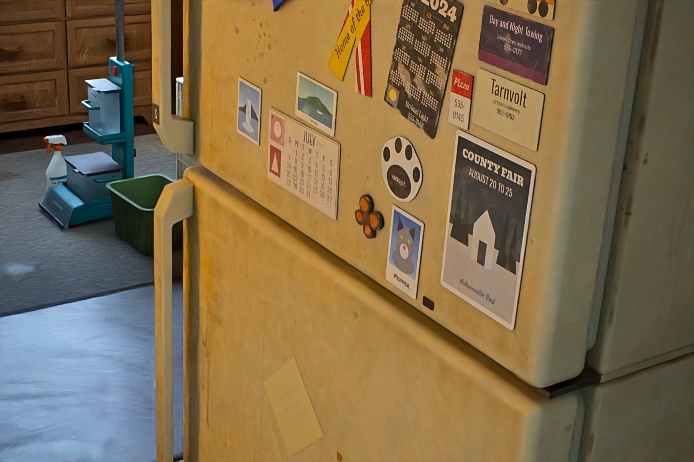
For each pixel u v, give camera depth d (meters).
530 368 1.015
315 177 1.263
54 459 3.054
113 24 5.455
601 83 0.919
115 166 4.541
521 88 0.960
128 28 5.510
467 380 1.097
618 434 1.106
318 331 1.322
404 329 1.173
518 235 0.995
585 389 1.080
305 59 1.243
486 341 1.062
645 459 1.148
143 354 3.605
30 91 5.342
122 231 4.390
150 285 4.064
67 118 5.506
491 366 1.089
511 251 1.007
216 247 1.510
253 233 1.415
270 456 1.483
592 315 1.038
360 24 1.141
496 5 0.971
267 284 1.407
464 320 1.084
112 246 4.347
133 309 3.887
